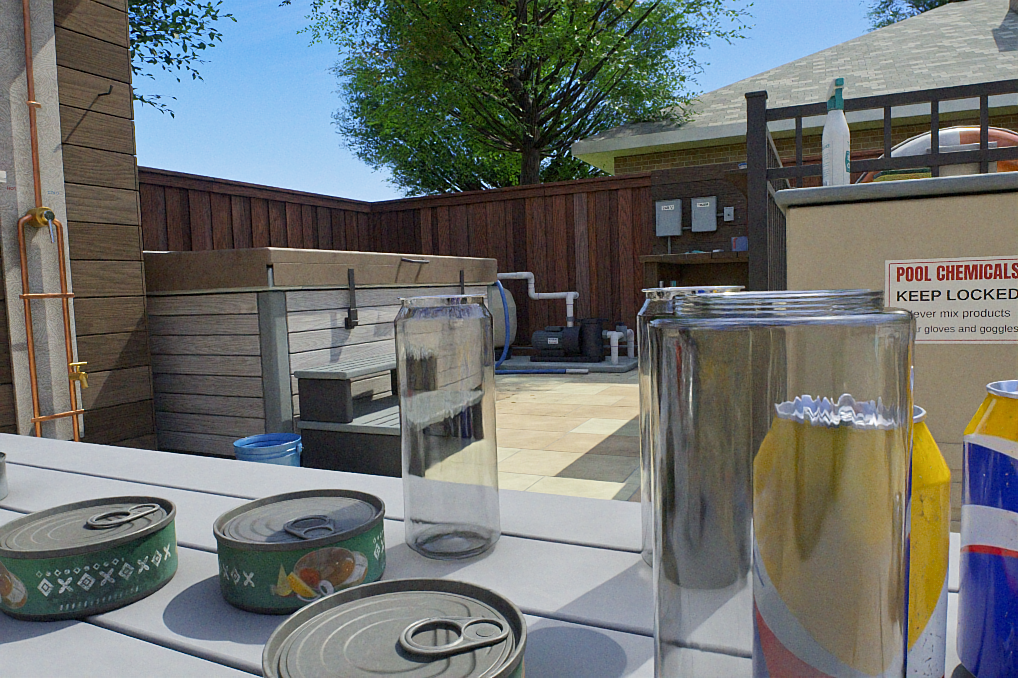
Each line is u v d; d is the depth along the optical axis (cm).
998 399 26.5
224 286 291.2
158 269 308.4
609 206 674.6
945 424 125.8
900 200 126.2
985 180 118.8
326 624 28.0
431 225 762.9
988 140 168.2
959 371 124.1
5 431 237.4
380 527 41.0
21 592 36.4
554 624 34.9
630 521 49.8
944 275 123.8
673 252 626.0
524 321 723.1
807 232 133.3
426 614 28.7
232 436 302.3
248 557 36.7
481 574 41.5
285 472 67.1
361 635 27.2
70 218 258.8
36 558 36.2
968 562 27.4
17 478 67.7
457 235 748.5
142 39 565.1
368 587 30.8
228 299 295.0
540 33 845.4
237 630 35.3
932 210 123.8
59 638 34.8
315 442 287.9
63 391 254.8
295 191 676.2
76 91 260.3
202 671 31.4
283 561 36.5
